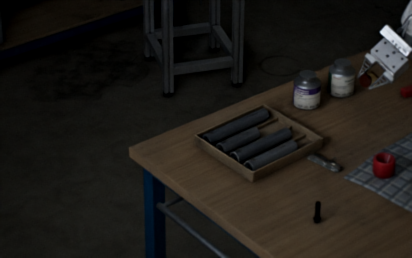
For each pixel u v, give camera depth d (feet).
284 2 17.698
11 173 13.273
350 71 9.653
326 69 10.168
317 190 8.443
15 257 11.856
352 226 8.044
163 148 8.936
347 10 17.468
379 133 9.190
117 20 16.044
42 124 14.280
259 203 8.281
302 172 8.658
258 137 9.006
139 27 16.822
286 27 16.897
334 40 16.532
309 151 8.873
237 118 9.229
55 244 12.066
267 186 8.481
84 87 15.156
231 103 14.829
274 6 17.559
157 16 17.172
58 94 14.974
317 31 16.791
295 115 9.429
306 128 9.059
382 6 17.619
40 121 14.345
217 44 16.084
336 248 7.812
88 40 16.412
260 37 16.583
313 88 9.415
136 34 16.611
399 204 8.288
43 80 15.313
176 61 15.866
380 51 8.732
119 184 13.102
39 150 13.732
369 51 10.500
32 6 16.075
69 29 16.726
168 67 14.753
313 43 16.434
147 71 15.588
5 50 14.953
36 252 11.937
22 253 11.918
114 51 16.112
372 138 9.119
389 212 8.204
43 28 15.445
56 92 15.022
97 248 12.015
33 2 16.197
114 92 15.046
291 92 9.779
